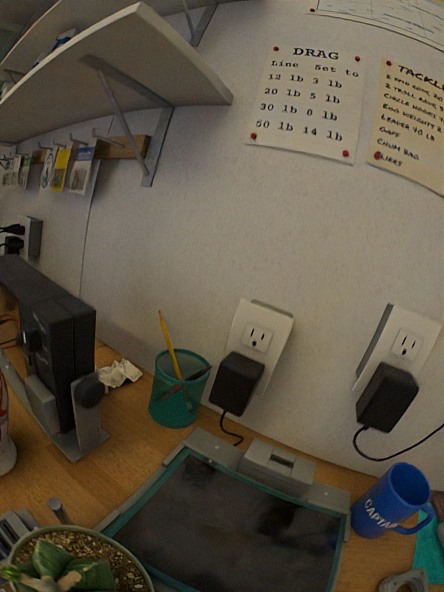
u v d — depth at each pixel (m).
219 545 0.164
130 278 0.428
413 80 0.161
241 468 0.275
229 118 0.296
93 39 0.130
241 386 0.264
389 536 0.166
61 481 0.192
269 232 0.309
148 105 0.329
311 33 0.201
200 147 0.325
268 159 0.288
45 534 0.086
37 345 0.182
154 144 0.352
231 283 0.345
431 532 0.143
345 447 0.309
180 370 0.393
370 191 0.242
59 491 0.179
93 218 0.449
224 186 0.322
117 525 0.159
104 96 0.291
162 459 0.277
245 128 0.291
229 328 0.360
